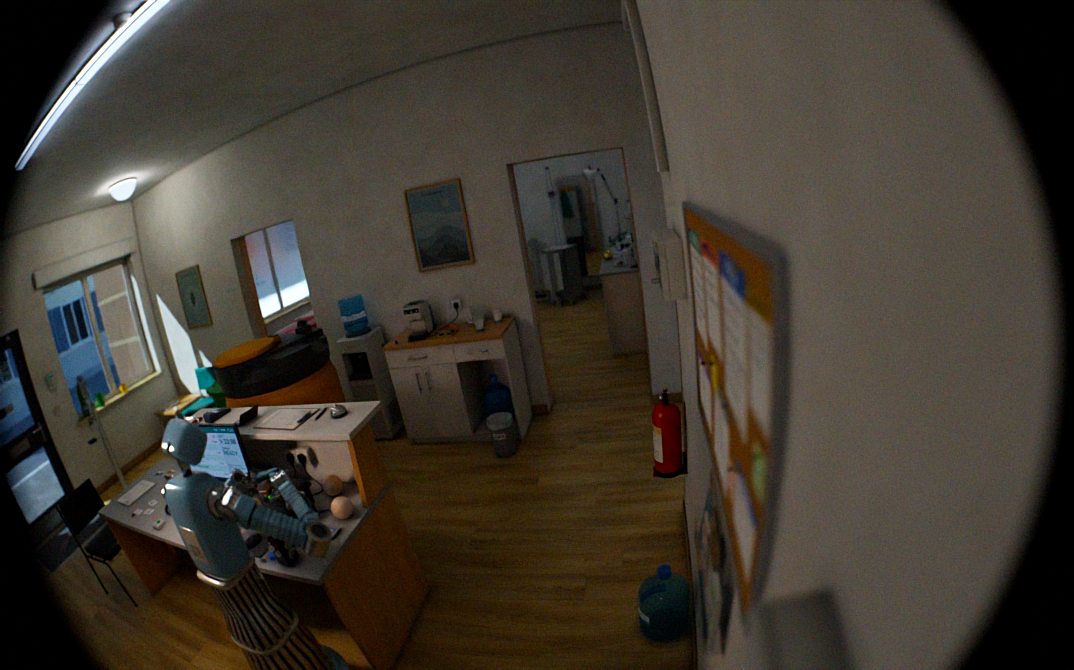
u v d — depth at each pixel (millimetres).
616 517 2852
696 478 1904
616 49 3252
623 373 4907
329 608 2361
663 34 1078
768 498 596
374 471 2148
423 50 3222
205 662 1844
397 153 3835
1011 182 112
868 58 209
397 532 2259
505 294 4075
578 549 2642
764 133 487
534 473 3491
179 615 2186
